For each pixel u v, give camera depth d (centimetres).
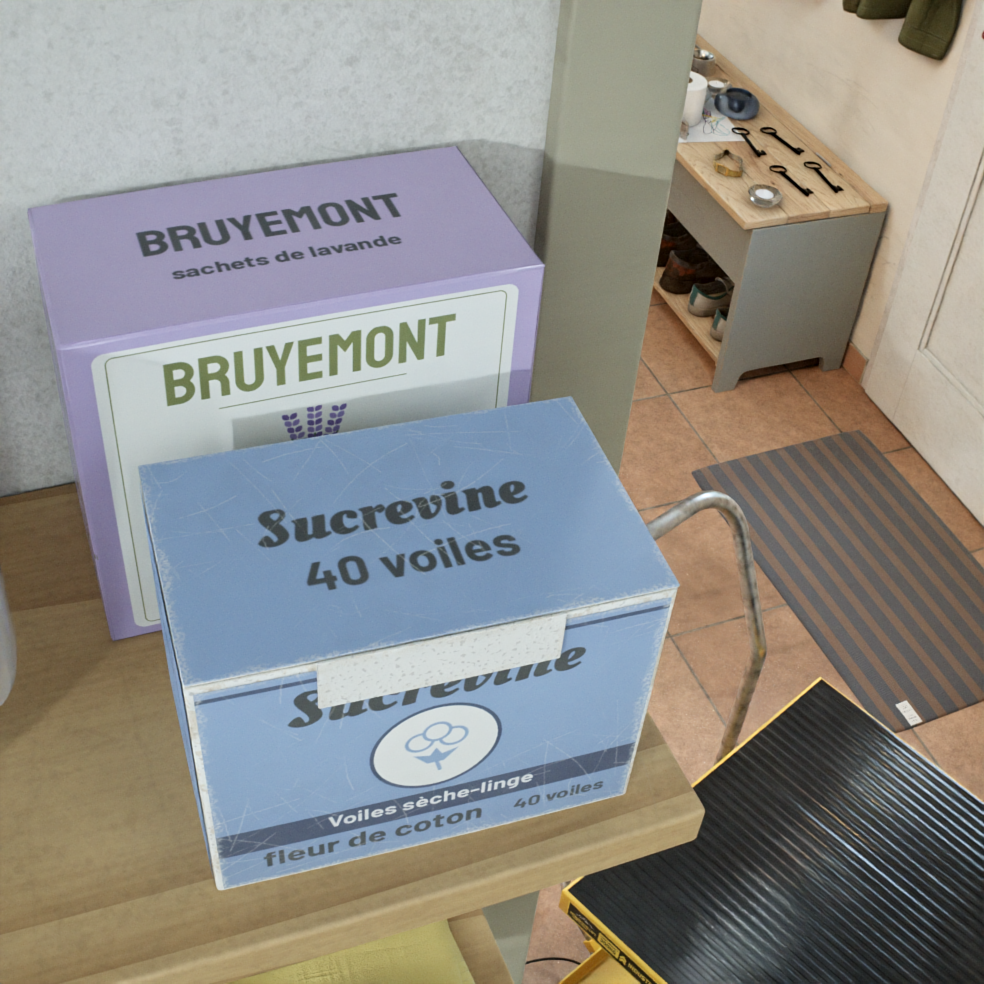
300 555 35.0
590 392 56.9
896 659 249.1
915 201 279.4
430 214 42.7
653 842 41.8
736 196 280.9
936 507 282.8
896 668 247.4
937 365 282.9
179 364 38.3
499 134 47.6
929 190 271.8
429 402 43.0
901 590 262.8
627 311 54.6
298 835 37.5
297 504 36.4
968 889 140.9
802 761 152.6
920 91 269.4
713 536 271.1
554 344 54.3
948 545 273.5
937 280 275.9
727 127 304.4
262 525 35.7
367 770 36.4
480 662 34.4
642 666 37.2
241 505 36.2
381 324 40.1
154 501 36.1
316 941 38.1
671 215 336.2
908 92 273.1
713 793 148.6
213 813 35.5
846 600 259.8
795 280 290.7
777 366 315.7
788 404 305.2
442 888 39.1
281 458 37.7
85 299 38.0
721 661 246.6
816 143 302.7
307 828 37.4
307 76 43.2
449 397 43.2
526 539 36.1
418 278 39.9
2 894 37.5
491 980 69.2
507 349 42.8
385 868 39.4
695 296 312.4
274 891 38.5
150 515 35.7
